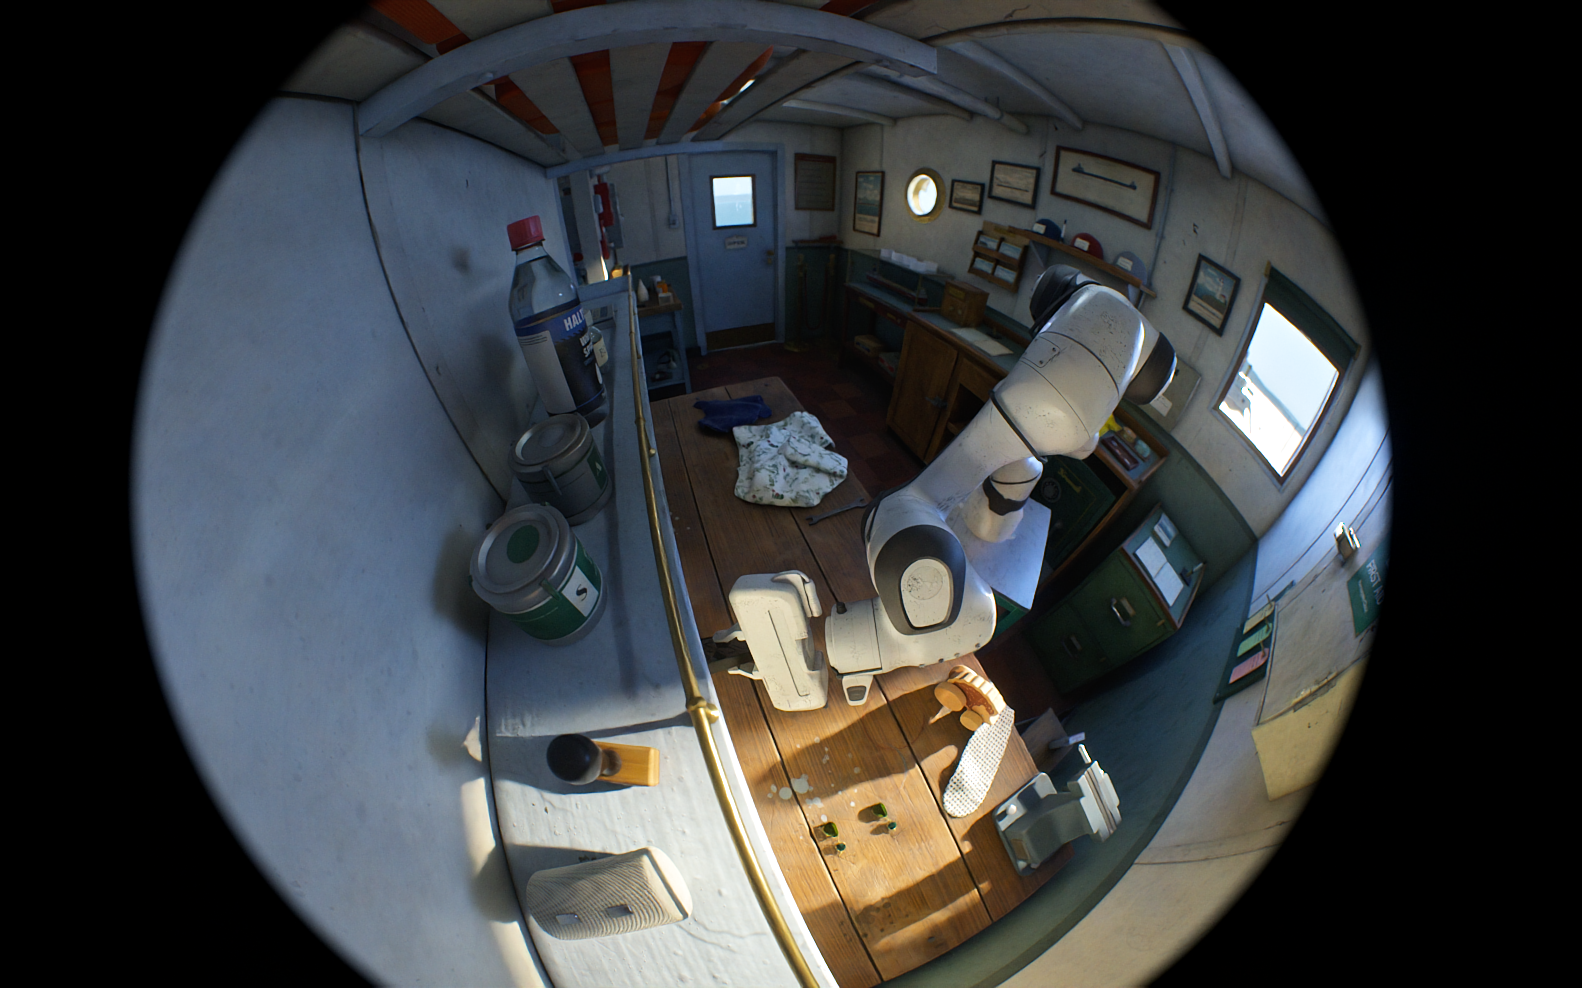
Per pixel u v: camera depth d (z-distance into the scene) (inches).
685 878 4.33
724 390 45.82
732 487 33.49
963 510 32.21
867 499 31.99
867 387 111.81
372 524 4.71
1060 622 43.58
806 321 126.37
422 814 2.69
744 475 33.42
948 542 11.20
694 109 12.99
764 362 124.85
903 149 63.28
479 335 11.11
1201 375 23.53
